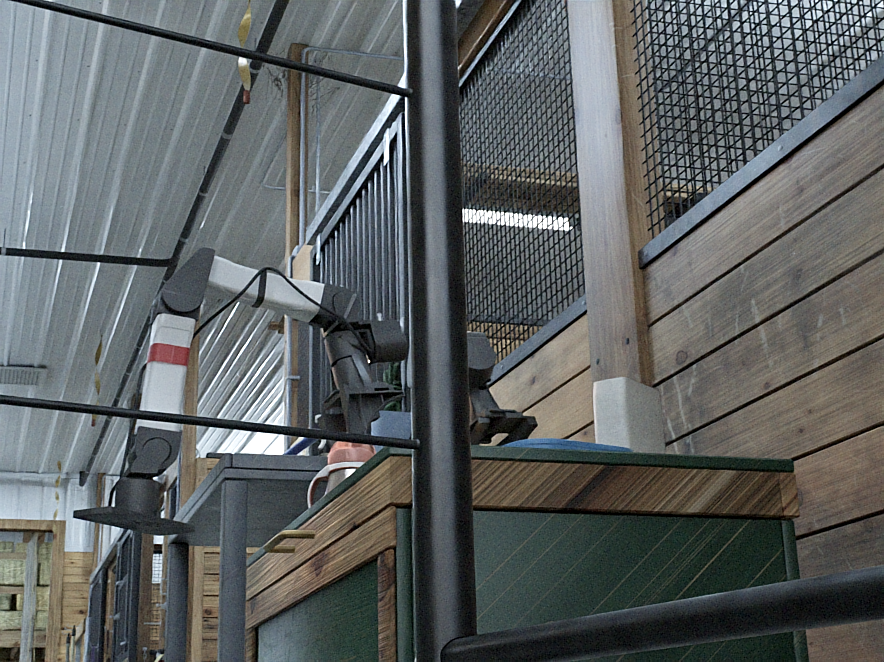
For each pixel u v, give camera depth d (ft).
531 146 26.146
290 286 7.741
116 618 38.315
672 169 27.257
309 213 28.931
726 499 5.859
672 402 9.187
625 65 10.294
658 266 9.533
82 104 24.180
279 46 22.434
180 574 11.834
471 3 13.105
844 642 7.182
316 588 6.500
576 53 11.022
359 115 24.785
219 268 7.610
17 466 49.940
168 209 28.576
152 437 7.195
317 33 22.032
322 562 6.428
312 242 18.692
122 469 7.209
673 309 9.296
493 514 5.588
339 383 7.679
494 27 13.151
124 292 33.023
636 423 6.639
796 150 7.993
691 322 9.021
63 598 50.009
